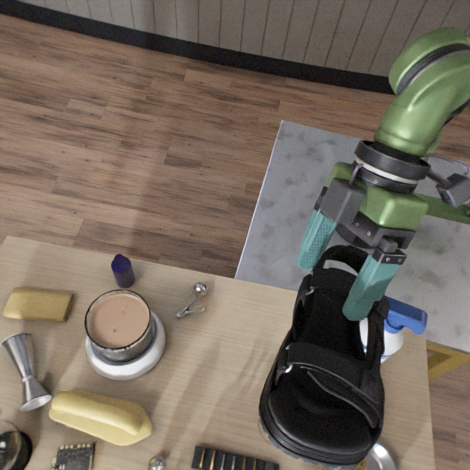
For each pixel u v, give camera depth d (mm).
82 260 901
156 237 1979
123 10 2405
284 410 414
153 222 2016
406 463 768
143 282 887
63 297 840
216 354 828
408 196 422
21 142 2173
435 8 2139
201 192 2119
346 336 522
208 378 806
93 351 770
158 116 2331
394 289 1070
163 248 1955
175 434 758
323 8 2208
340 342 514
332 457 399
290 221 1144
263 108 2419
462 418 1707
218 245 1984
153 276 895
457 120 2469
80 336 826
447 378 1774
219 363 820
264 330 858
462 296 1075
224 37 2417
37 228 1955
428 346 1045
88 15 2471
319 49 2381
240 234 2021
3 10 2562
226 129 2326
